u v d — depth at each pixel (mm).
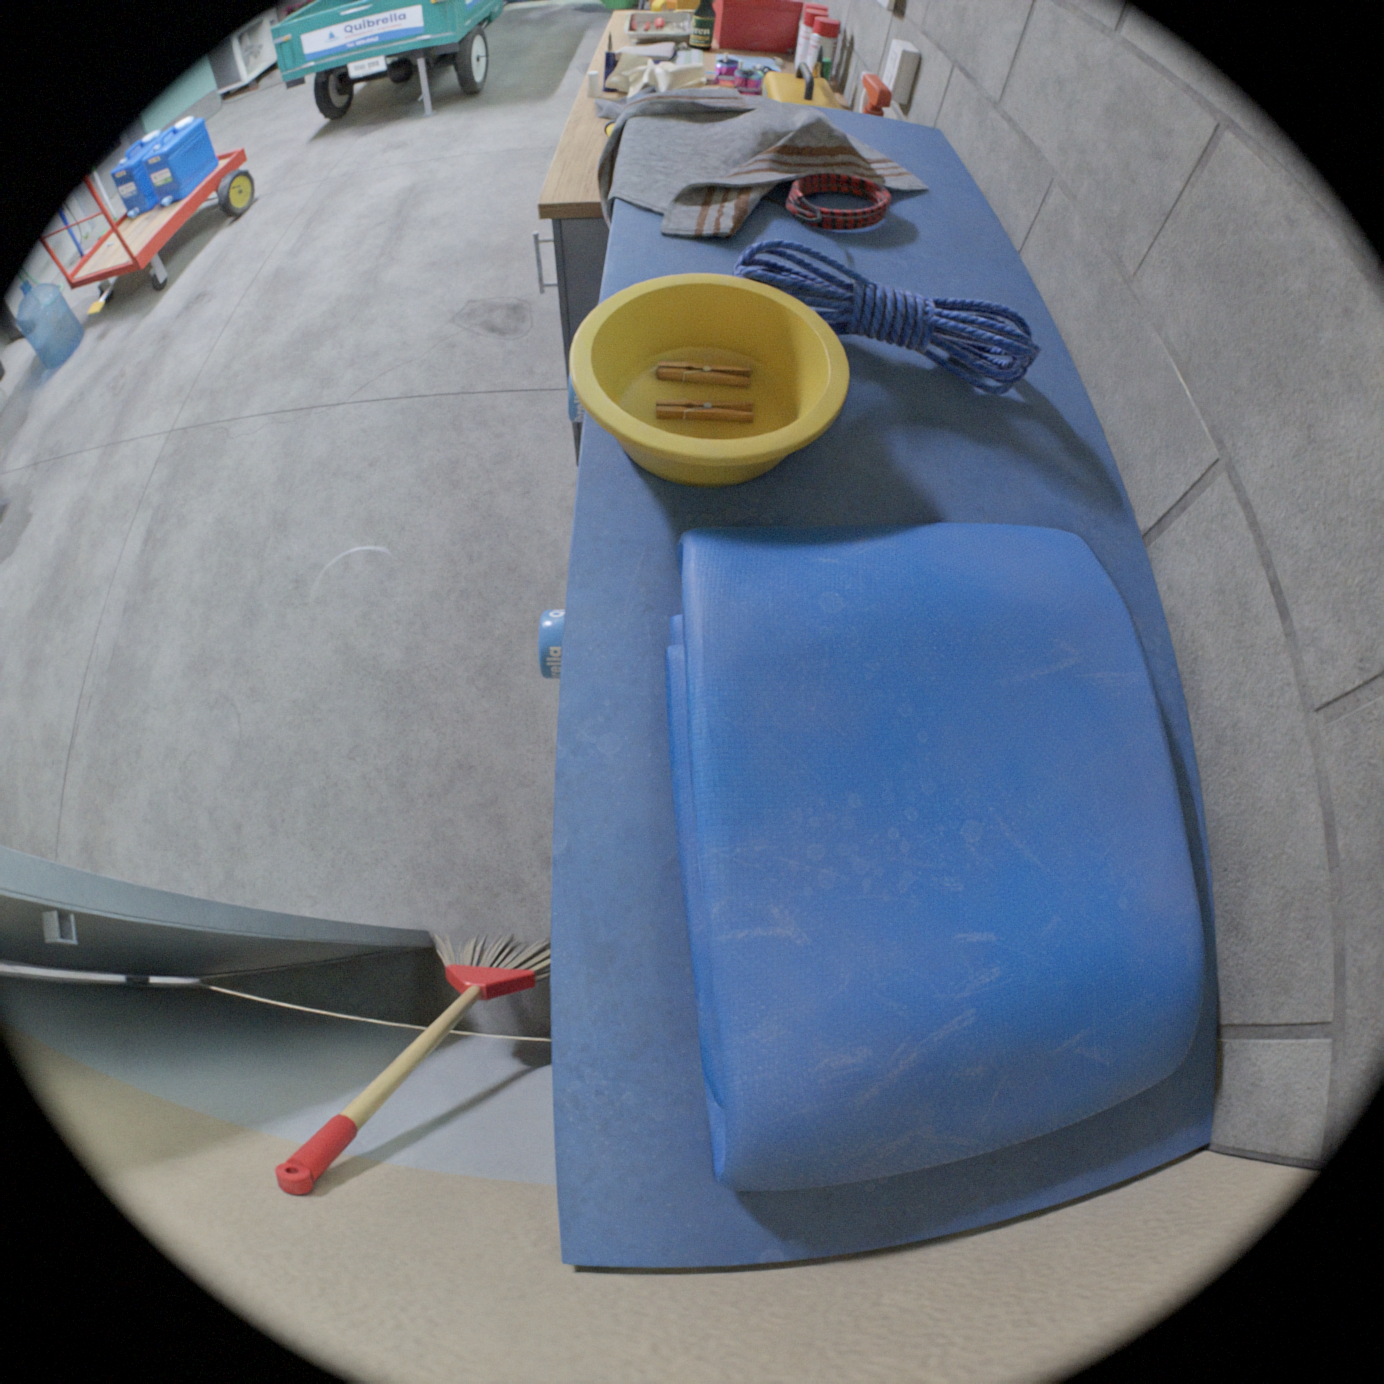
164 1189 252
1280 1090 277
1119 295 487
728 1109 290
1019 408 546
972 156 713
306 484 1719
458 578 1639
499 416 1833
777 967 316
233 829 1365
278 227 2236
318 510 1689
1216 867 401
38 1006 527
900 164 713
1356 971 244
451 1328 207
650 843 393
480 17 2314
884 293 495
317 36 1901
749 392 517
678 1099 340
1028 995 309
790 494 488
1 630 1467
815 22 1082
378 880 1366
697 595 397
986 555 435
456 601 1617
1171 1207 263
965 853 349
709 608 392
